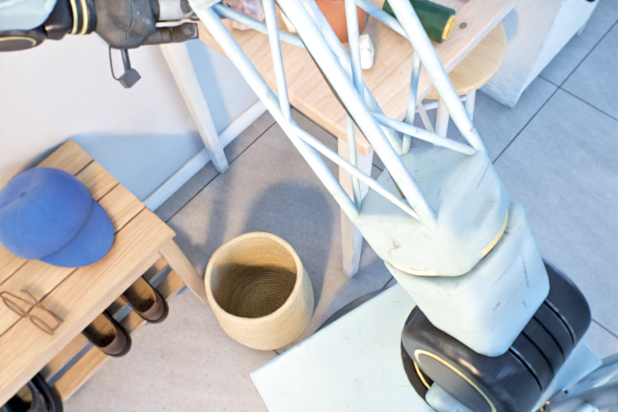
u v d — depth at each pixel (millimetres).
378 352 624
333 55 302
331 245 1495
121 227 1053
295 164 1615
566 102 1662
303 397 607
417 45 352
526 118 1644
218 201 1573
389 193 373
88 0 670
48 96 1059
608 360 654
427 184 400
